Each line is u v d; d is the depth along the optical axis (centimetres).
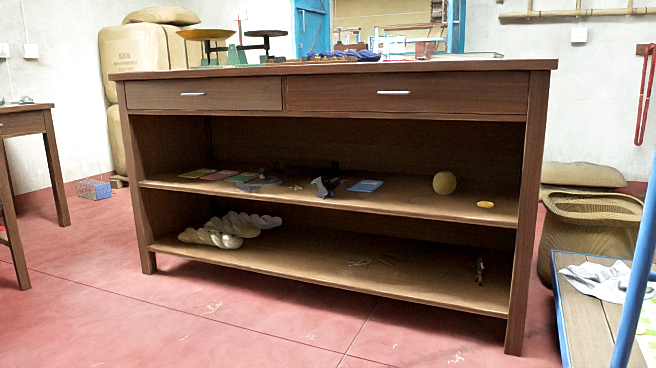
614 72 275.7
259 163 214.0
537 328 144.9
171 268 199.0
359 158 192.6
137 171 180.8
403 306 162.0
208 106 156.0
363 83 130.2
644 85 264.4
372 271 160.7
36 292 177.5
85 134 334.4
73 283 185.3
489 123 166.6
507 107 115.3
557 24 282.7
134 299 171.2
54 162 247.9
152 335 146.7
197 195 221.1
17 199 289.6
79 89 326.3
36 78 294.8
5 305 166.9
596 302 120.9
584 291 126.7
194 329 150.0
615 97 278.9
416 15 1281.3
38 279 189.4
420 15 1276.6
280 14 362.9
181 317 157.7
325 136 196.8
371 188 159.3
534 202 118.1
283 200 153.3
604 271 131.4
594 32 275.0
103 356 135.3
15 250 174.2
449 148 175.2
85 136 334.6
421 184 166.5
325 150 198.5
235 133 216.9
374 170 191.0
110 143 343.3
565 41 283.2
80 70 325.5
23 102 236.4
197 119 216.4
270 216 205.4
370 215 197.1
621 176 259.7
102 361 132.9
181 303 167.7
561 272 138.5
